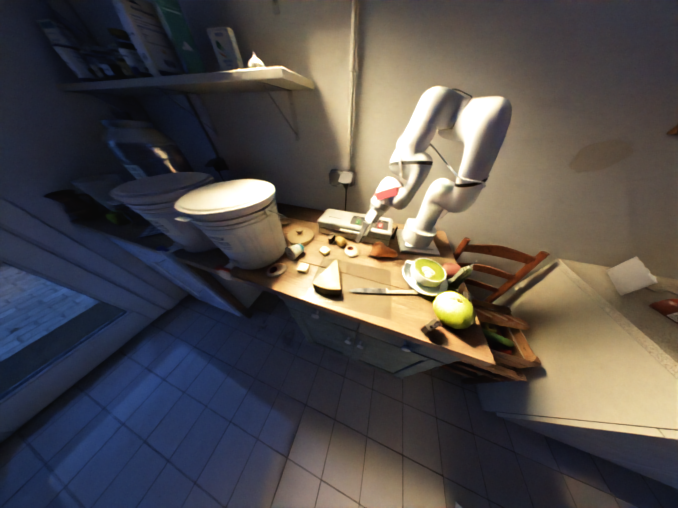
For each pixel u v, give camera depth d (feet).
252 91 2.031
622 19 1.073
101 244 3.015
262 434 2.635
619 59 1.167
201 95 2.339
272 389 3.077
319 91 1.861
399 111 1.753
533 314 2.399
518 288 2.725
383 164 2.174
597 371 1.665
